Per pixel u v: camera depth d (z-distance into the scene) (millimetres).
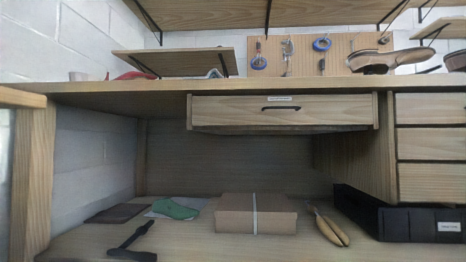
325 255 495
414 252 508
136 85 447
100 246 538
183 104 622
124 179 963
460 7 1046
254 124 456
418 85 409
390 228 556
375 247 532
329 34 1058
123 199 956
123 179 956
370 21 1041
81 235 600
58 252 510
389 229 556
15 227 478
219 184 1001
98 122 800
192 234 605
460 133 427
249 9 944
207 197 988
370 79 416
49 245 531
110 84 451
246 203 683
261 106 457
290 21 1040
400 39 1055
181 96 506
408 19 1058
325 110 448
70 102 587
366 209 614
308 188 973
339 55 1049
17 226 478
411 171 429
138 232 578
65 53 658
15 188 484
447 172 424
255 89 435
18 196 482
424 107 435
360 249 522
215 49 784
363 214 631
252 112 458
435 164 427
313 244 547
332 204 881
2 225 489
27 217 479
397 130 436
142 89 446
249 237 586
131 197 1020
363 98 444
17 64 522
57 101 571
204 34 1125
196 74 1080
